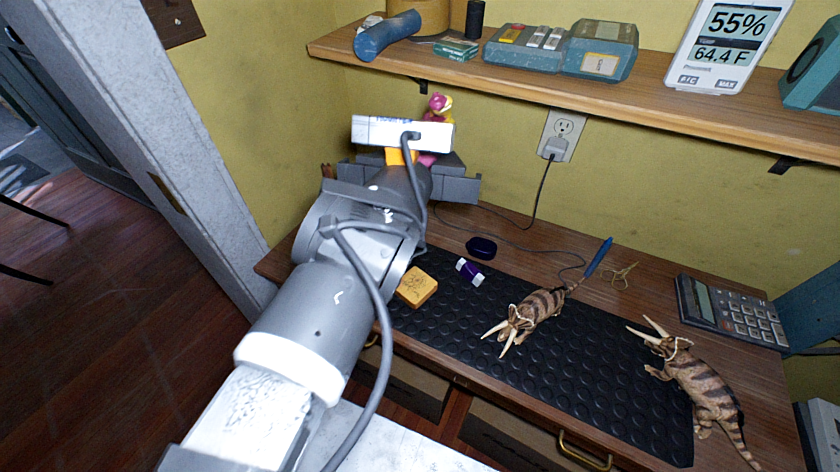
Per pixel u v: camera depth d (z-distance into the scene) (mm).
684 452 467
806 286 607
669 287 660
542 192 771
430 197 336
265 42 589
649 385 529
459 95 705
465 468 481
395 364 982
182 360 1312
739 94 401
